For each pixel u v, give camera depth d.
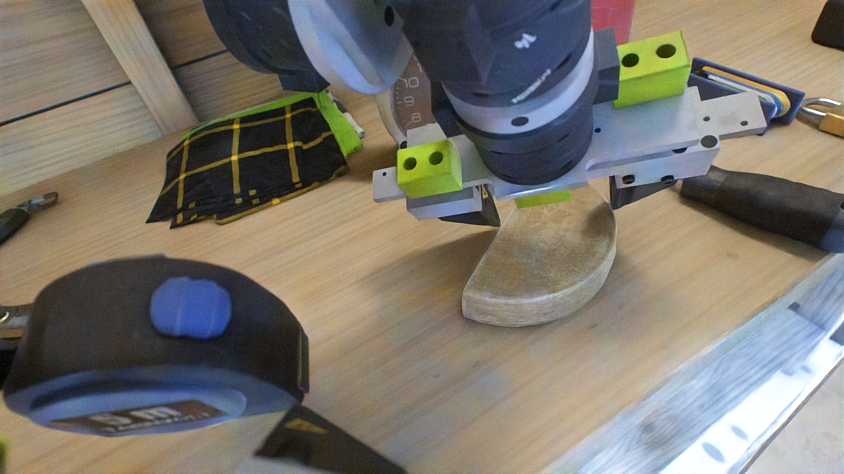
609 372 0.231
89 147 0.548
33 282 0.365
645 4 0.616
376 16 0.151
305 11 0.135
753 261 0.269
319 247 0.341
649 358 0.234
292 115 0.461
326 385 0.252
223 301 0.115
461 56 0.116
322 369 0.260
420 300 0.287
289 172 0.409
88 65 0.504
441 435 0.221
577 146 0.192
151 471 0.230
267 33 0.159
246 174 0.410
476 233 0.326
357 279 0.310
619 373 0.230
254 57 0.173
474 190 0.250
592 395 0.224
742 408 1.052
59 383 0.101
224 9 0.157
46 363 0.101
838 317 0.921
